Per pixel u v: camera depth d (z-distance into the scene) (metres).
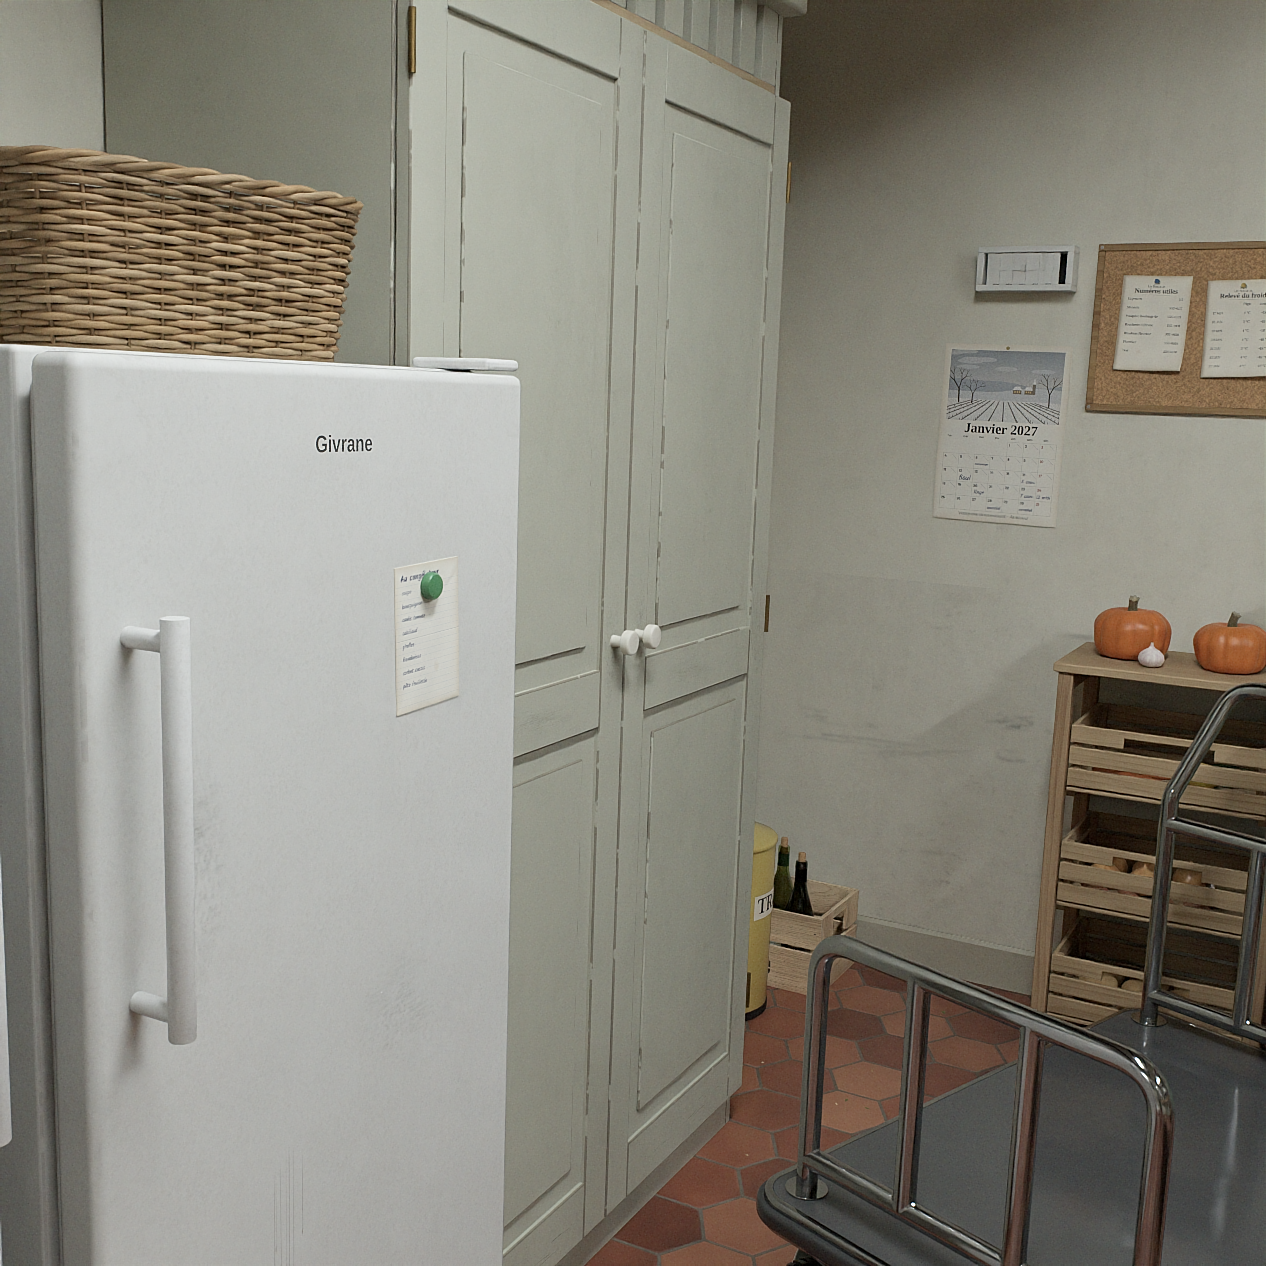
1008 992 3.554
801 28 3.516
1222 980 3.265
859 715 3.676
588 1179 2.302
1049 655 3.423
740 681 2.639
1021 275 3.288
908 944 3.680
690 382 2.317
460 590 1.492
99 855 1.108
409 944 1.481
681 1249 2.432
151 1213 1.198
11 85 1.730
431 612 1.450
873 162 3.474
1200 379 3.173
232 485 1.189
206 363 1.153
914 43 3.390
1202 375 3.164
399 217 1.649
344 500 1.315
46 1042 1.162
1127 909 3.067
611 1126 2.354
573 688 2.088
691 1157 2.722
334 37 1.658
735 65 2.398
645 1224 2.502
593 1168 2.313
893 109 3.434
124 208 1.250
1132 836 3.385
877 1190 1.977
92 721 1.088
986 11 3.302
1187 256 3.154
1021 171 3.311
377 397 1.340
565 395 1.986
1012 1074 2.478
